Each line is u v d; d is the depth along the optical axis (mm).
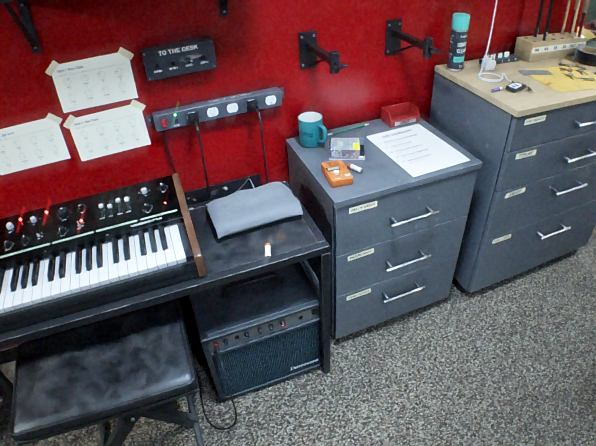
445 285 1661
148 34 1162
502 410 1380
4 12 988
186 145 1394
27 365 1050
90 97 1196
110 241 1108
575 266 1879
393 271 1486
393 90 1566
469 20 1407
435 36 1499
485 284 1733
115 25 1116
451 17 1478
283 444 1338
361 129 1536
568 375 1458
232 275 1103
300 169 1444
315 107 1490
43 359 1057
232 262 1137
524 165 1398
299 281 1412
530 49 1548
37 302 968
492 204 1468
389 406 1425
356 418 1398
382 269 1457
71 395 978
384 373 1526
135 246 1094
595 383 1420
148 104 1273
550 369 1485
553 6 1608
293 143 1476
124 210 1170
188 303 1773
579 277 1825
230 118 1399
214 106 1314
